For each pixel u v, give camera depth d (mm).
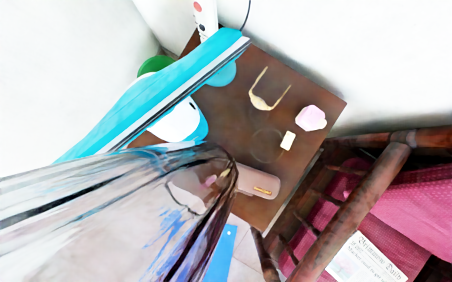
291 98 438
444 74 281
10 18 406
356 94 436
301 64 449
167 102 120
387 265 589
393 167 398
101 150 127
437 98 325
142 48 822
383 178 401
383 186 402
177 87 124
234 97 441
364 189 414
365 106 459
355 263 590
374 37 289
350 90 435
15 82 477
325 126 440
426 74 297
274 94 439
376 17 261
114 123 133
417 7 226
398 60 301
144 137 451
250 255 1078
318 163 692
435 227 433
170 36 750
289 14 338
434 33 240
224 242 1064
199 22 271
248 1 363
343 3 269
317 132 441
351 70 377
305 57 418
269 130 444
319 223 600
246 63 436
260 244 724
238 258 1080
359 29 291
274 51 461
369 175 419
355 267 591
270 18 371
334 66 394
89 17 551
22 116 537
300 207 658
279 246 670
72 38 541
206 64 123
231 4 396
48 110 596
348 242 585
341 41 328
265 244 701
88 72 649
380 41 289
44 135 632
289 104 439
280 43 422
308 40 368
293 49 416
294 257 516
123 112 137
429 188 351
